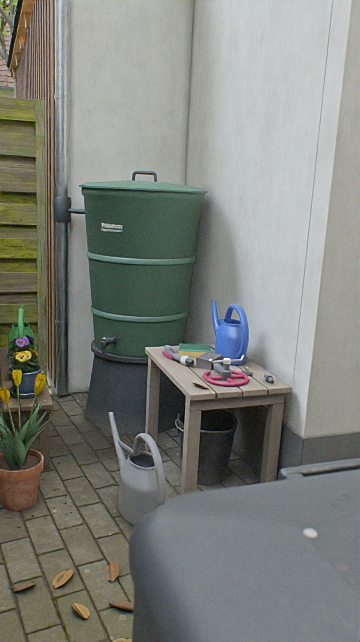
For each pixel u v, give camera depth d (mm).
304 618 263
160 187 2251
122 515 1872
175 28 2713
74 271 2838
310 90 1770
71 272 2835
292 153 1886
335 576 286
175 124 2826
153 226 2296
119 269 2362
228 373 1917
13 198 2710
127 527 1824
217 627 264
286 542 314
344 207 1713
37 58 3299
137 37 2666
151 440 1802
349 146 1667
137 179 2830
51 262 2907
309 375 1827
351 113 1643
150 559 329
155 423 2316
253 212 2176
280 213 1975
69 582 1558
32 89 3717
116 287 2393
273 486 391
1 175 2639
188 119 2840
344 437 1927
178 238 2366
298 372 1892
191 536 329
